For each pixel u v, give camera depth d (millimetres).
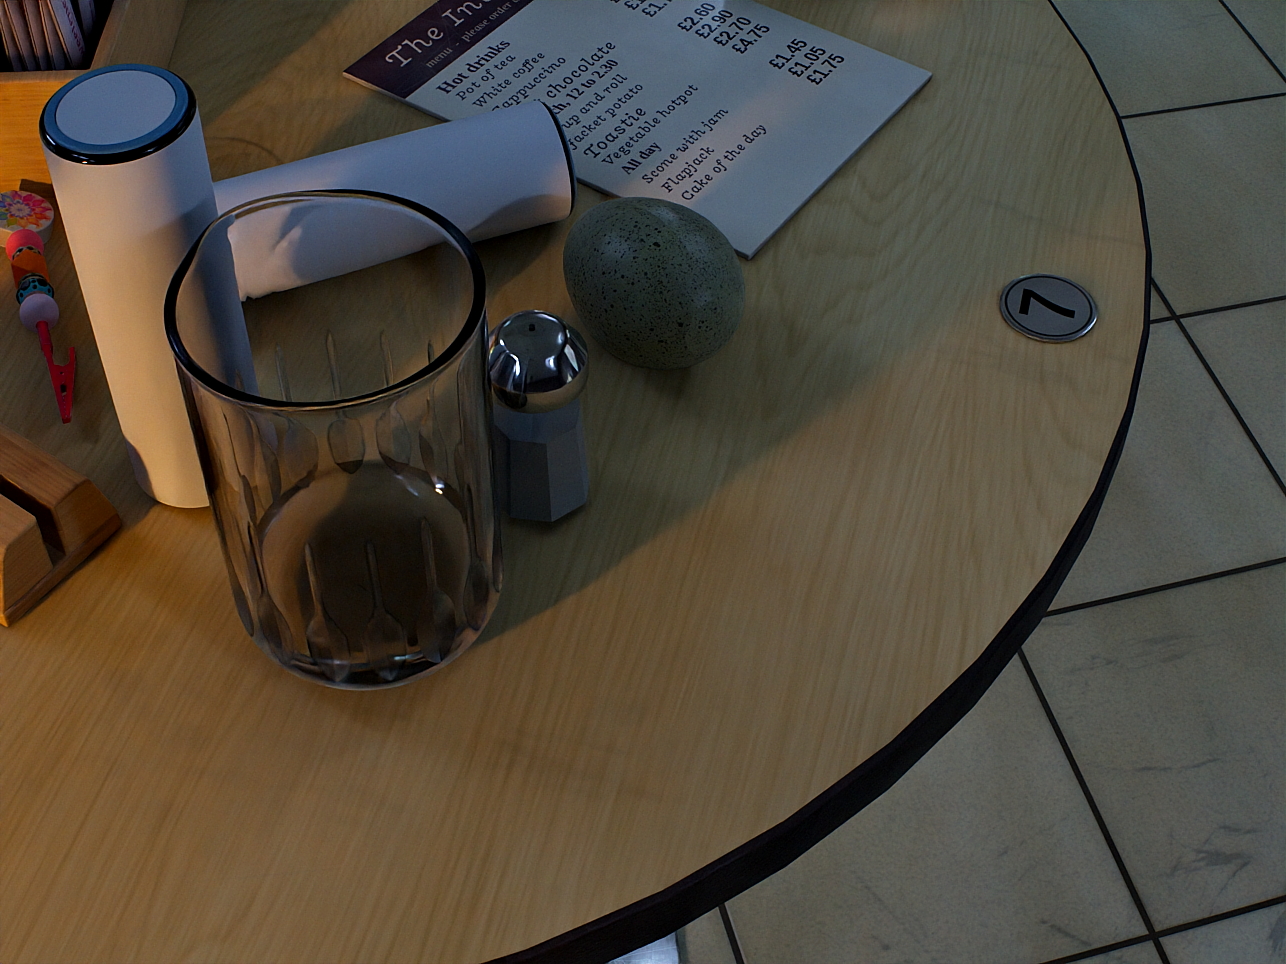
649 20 837
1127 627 1544
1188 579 1577
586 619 623
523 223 727
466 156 707
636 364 679
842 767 585
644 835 569
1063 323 711
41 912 551
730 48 823
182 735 593
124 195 544
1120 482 1648
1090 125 794
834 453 670
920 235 746
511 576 634
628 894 556
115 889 556
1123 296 724
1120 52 2066
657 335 658
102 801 576
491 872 561
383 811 575
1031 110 800
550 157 714
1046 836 1415
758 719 597
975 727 1481
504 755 588
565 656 613
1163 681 1508
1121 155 781
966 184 767
